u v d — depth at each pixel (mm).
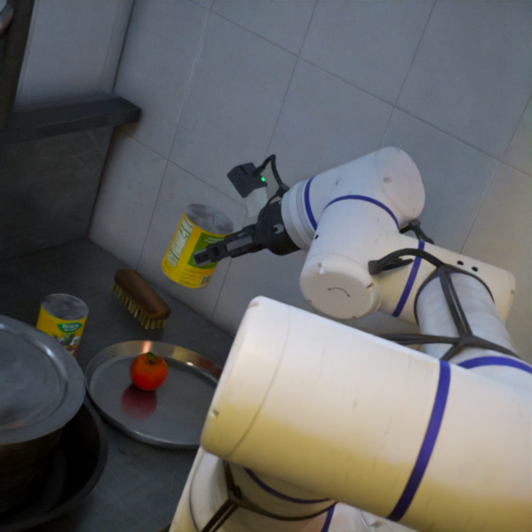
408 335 944
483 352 936
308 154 1897
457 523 741
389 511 755
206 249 1518
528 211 1686
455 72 1706
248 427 738
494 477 727
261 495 886
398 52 1755
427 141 1759
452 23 1691
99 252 2193
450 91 1717
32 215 2059
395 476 734
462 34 1686
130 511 1573
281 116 1912
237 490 938
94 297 2041
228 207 2025
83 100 2016
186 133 2045
